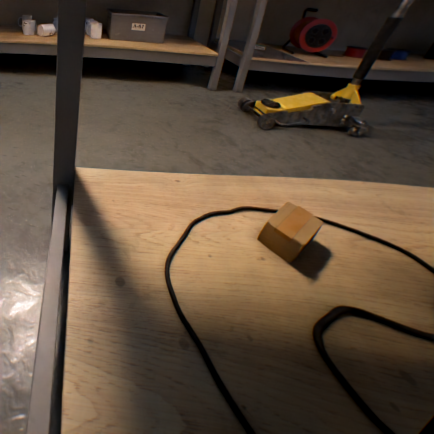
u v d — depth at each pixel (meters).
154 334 0.290
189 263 0.376
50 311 0.330
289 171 0.944
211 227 0.436
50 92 1.597
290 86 1.850
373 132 1.232
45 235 0.708
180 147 1.101
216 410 0.231
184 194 0.513
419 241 0.405
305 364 0.263
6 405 0.383
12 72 1.906
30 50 1.736
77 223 0.451
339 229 0.421
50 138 1.150
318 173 0.931
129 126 1.256
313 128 1.260
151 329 0.295
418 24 1.925
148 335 0.289
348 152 1.062
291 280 0.343
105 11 2.179
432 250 0.391
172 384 0.247
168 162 1.009
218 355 0.268
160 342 0.281
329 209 0.463
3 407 0.381
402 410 0.238
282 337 0.283
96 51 1.695
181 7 2.094
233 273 0.356
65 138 0.515
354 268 0.359
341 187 0.518
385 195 0.499
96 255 0.394
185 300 0.325
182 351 0.272
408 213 0.458
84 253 0.397
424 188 0.522
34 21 1.875
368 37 1.999
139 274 0.363
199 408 0.232
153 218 0.460
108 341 0.284
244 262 0.371
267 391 0.243
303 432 0.223
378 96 1.717
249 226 0.433
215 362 0.263
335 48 2.065
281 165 0.980
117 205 0.489
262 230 0.396
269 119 1.216
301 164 0.983
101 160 1.018
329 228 0.423
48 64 2.094
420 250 0.390
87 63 2.146
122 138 1.161
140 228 0.440
